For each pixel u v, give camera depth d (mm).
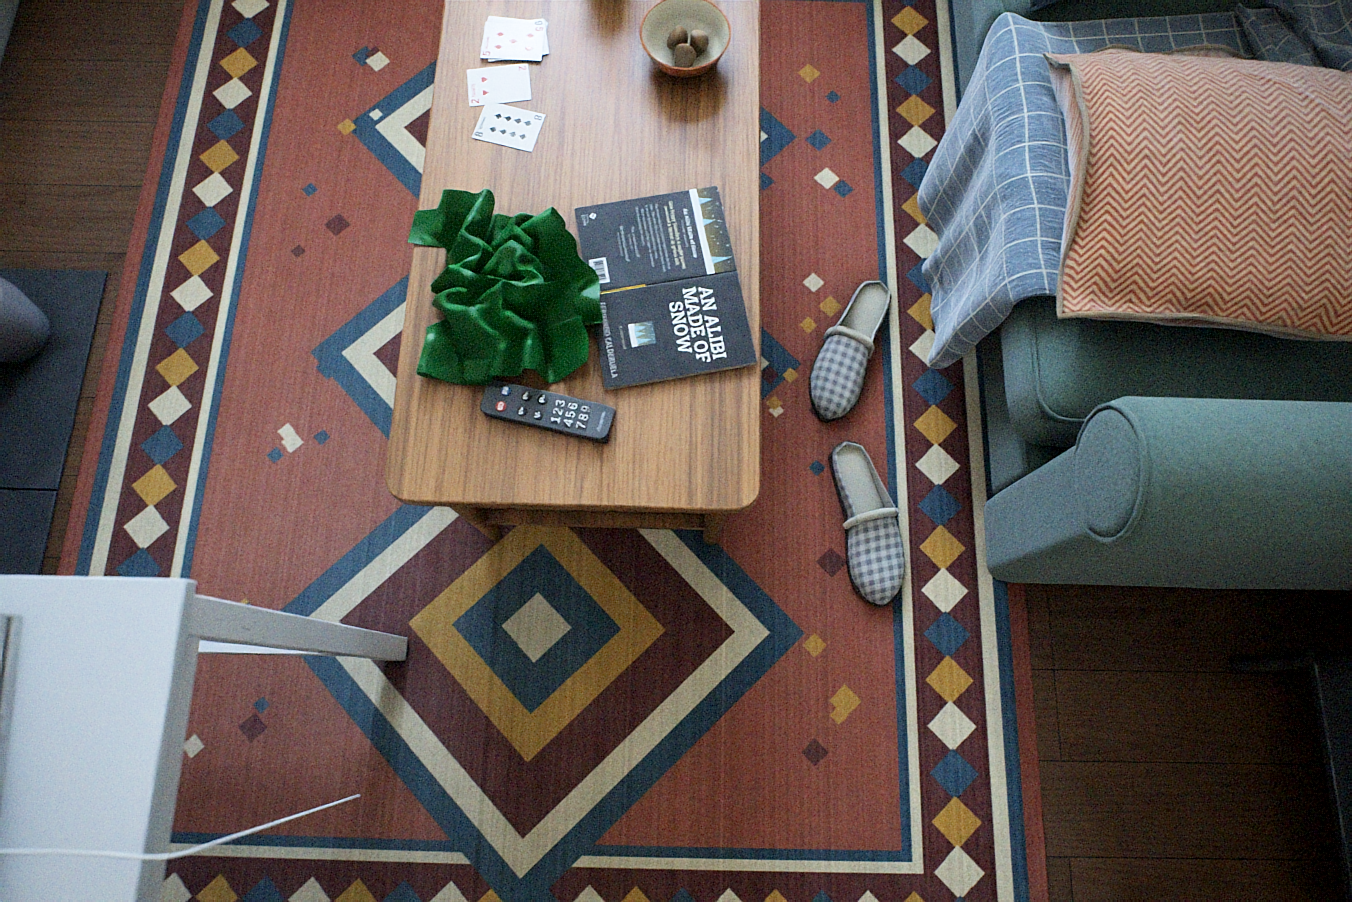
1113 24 1224
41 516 1454
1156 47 1215
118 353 1538
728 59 1197
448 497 1023
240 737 1365
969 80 1478
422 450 1038
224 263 1590
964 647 1421
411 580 1437
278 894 1304
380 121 1677
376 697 1385
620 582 1442
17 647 716
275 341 1549
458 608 1426
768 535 1467
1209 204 981
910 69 1729
